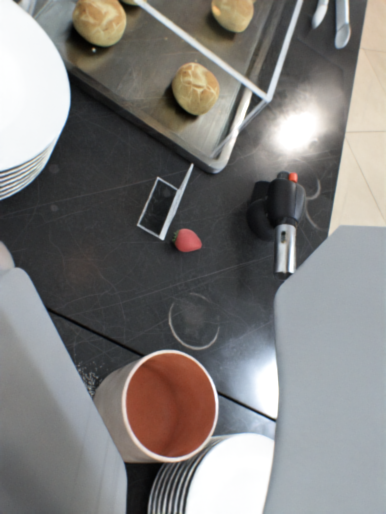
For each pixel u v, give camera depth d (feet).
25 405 0.238
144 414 1.352
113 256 1.492
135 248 1.544
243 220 1.843
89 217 1.498
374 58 9.689
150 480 1.298
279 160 2.091
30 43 1.349
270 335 1.702
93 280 1.427
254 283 1.753
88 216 1.498
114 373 1.250
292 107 2.290
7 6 1.343
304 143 2.233
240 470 1.191
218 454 1.151
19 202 1.396
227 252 1.741
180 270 1.604
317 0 2.826
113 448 0.347
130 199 1.605
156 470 1.317
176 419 1.362
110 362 1.361
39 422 0.248
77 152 1.564
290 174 1.809
